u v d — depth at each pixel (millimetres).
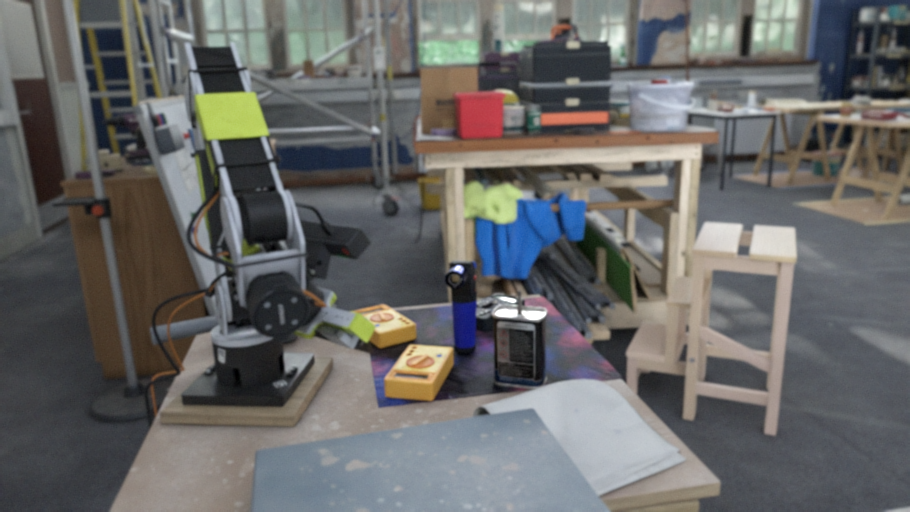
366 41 6839
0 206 4867
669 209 3009
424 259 4494
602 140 2733
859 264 4092
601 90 2803
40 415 2547
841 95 8496
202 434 855
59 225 5919
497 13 4373
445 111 3004
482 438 753
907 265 4043
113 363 2828
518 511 627
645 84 2861
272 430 860
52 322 3530
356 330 762
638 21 7839
